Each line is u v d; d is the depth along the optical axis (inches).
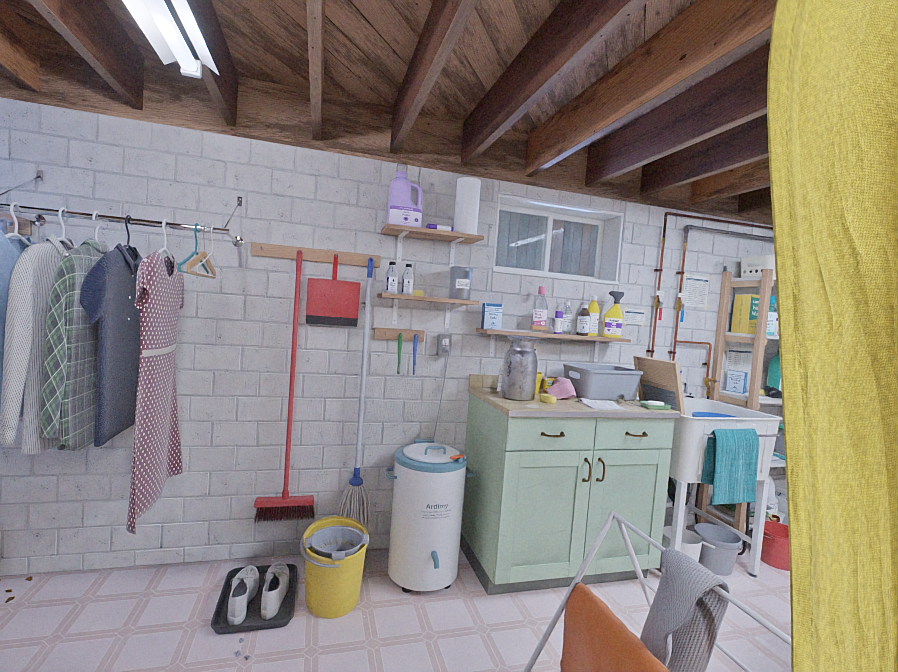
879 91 4.82
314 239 85.85
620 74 72.86
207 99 86.69
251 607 72.90
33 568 77.08
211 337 82.00
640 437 84.16
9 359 55.47
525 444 77.68
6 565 75.97
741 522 104.21
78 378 61.89
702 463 86.04
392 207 84.36
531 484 78.92
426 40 65.06
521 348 84.20
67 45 80.12
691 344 111.78
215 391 82.84
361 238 88.06
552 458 79.35
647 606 81.15
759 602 84.95
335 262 85.16
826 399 4.85
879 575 4.78
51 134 73.52
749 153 85.31
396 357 91.61
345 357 88.91
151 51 81.23
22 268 55.87
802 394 4.79
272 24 70.43
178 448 78.76
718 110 73.37
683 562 26.90
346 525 83.74
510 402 81.93
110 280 60.27
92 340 65.58
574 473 81.16
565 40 58.37
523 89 70.25
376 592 79.27
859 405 4.88
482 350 96.66
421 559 78.13
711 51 55.56
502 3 61.78
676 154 103.16
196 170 79.51
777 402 104.60
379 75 83.51
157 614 69.85
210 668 60.55
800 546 4.63
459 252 93.76
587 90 81.98
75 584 75.35
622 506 84.54
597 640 29.10
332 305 85.13
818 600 4.66
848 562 4.78
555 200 98.87
